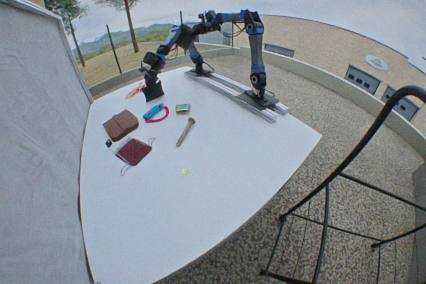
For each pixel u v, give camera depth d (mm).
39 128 275
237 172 472
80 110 714
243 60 4768
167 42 697
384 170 1166
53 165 307
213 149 551
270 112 656
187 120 692
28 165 191
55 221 210
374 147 1503
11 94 143
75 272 172
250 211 373
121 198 403
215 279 746
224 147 556
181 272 783
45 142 298
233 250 903
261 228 1010
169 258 284
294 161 489
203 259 861
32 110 245
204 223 356
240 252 887
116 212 367
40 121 285
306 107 2320
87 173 470
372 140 1623
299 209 1081
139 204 393
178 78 1151
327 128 1875
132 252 285
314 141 558
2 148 106
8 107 134
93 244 279
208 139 591
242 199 402
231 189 428
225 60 4749
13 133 149
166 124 678
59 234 199
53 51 418
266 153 525
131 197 409
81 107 766
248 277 739
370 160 1338
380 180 1081
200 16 622
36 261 88
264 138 583
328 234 857
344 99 2721
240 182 444
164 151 552
